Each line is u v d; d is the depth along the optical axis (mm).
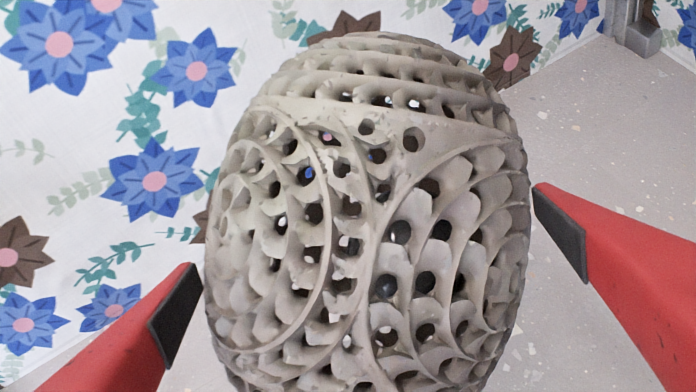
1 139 396
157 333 118
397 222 172
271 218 132
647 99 625
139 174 492
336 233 124
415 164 123
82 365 100
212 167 532
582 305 490
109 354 103
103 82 416
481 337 134
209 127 500
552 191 132
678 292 74
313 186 125
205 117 491
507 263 138
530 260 532
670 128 590
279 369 133
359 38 143
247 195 138
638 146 585
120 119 446
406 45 140
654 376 431
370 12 506
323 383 130
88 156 451
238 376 154
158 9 402
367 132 203
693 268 78
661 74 646
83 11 370
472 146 128
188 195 538
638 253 89
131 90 435
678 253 84
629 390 430
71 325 565
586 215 112
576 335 474
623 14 655
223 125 507
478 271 129
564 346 471
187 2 411
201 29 432
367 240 122
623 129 605
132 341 109
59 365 572
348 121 126
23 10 344
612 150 590
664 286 77
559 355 467
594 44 705
